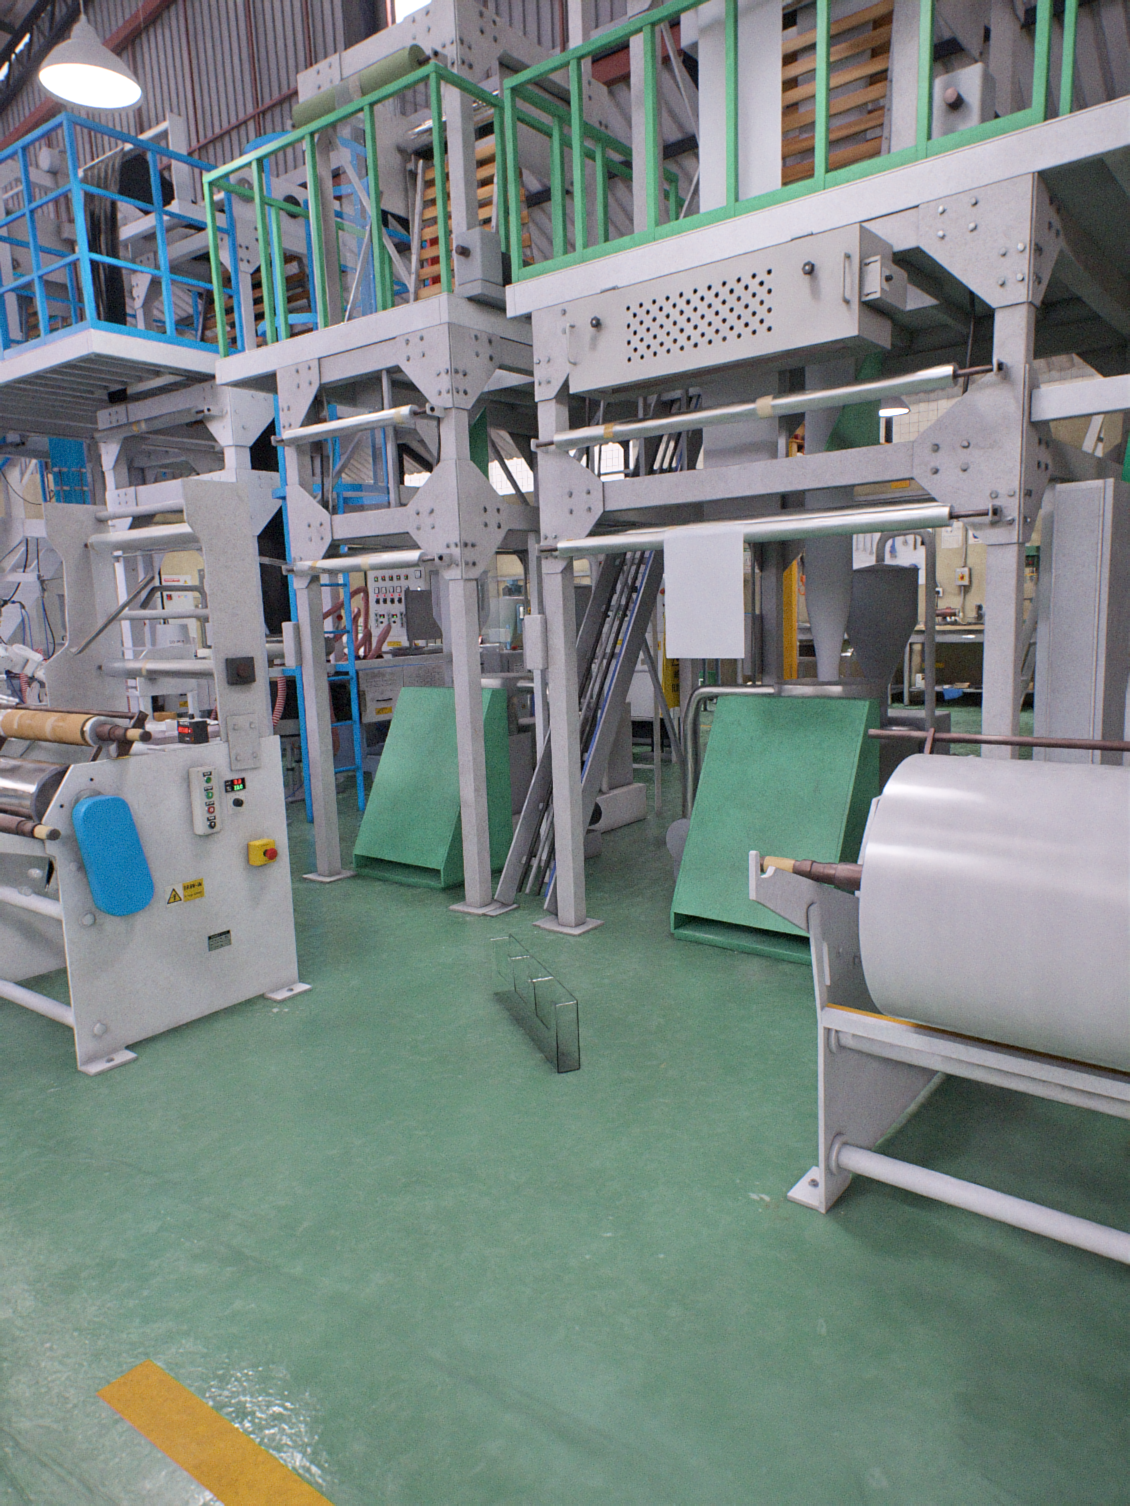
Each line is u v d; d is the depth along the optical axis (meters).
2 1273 1.997
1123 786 1.526
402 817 4.735
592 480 3.540
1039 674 3.199
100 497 7.725
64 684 3.599
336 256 4.688
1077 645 2.775
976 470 2.770
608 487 3.515
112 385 6.001
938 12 3.319
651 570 4.421
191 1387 1.681
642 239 3.321
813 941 1.898
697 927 3.787
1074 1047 1.538
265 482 5.883
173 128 5.534
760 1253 1.954
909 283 3.594
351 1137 2.436
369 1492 1.470
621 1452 1.519
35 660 4.255
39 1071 2.872
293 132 4.236
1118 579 2.806
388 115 4.865
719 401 3.374
